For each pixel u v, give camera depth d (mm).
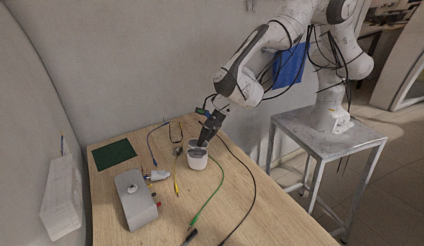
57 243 511
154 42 1019
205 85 1260
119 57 970
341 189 1778
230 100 784
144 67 1042
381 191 1776
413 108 2806
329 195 1731
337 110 1053
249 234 633
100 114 1029
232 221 668
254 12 1229
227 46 1229
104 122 1053
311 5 682
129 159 917
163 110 1187
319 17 736
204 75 1229
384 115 2683
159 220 679
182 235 637
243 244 610
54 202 469
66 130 855
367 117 2653
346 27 826
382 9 3792
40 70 774
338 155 982
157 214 676
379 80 2737
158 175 799
